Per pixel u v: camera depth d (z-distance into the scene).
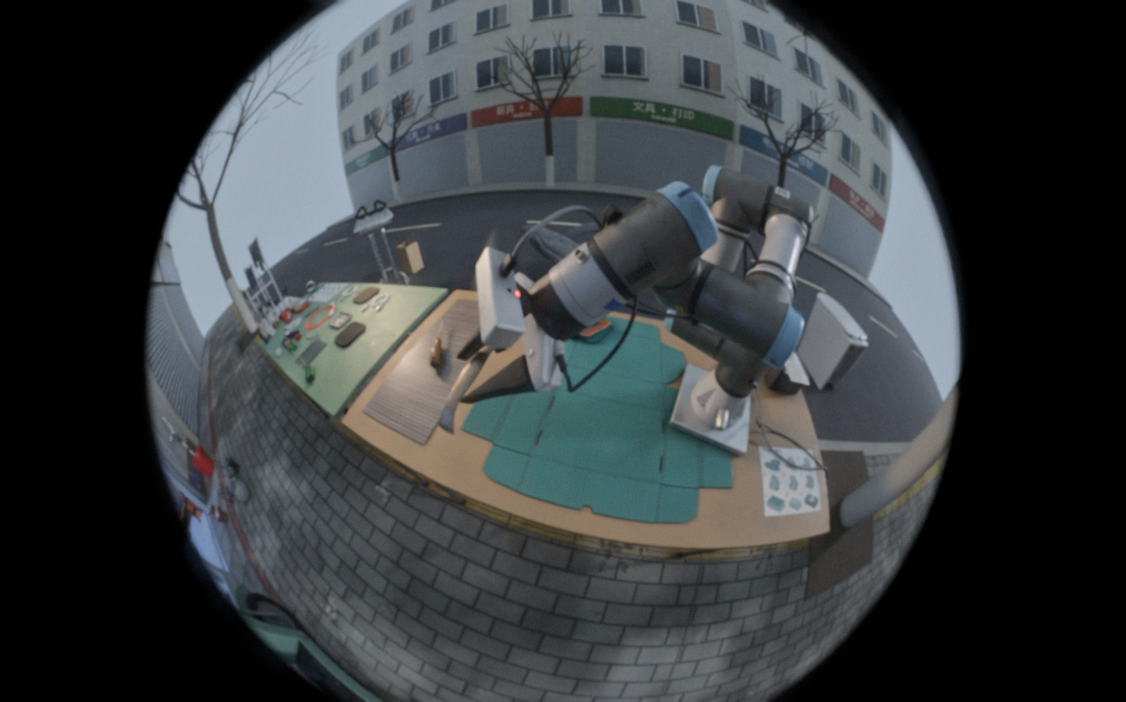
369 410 0.490
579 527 0.337
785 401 0.470
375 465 1.075
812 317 1.363
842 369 1.187
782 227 0.194
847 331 0.946
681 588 0.646
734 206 0.256
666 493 0.363
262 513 0.598
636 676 0.344
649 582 0.697
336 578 0.552
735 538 0.279
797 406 0.453
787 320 0.155
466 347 0.308
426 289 0.893
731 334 0.203
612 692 0.289
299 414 1.247
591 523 0.341
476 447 0.443
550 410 0.500
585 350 0.623
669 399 0.507
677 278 0.193
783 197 0.194
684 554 0.723
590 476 0.399
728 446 0.397
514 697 0.279
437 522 0.904
